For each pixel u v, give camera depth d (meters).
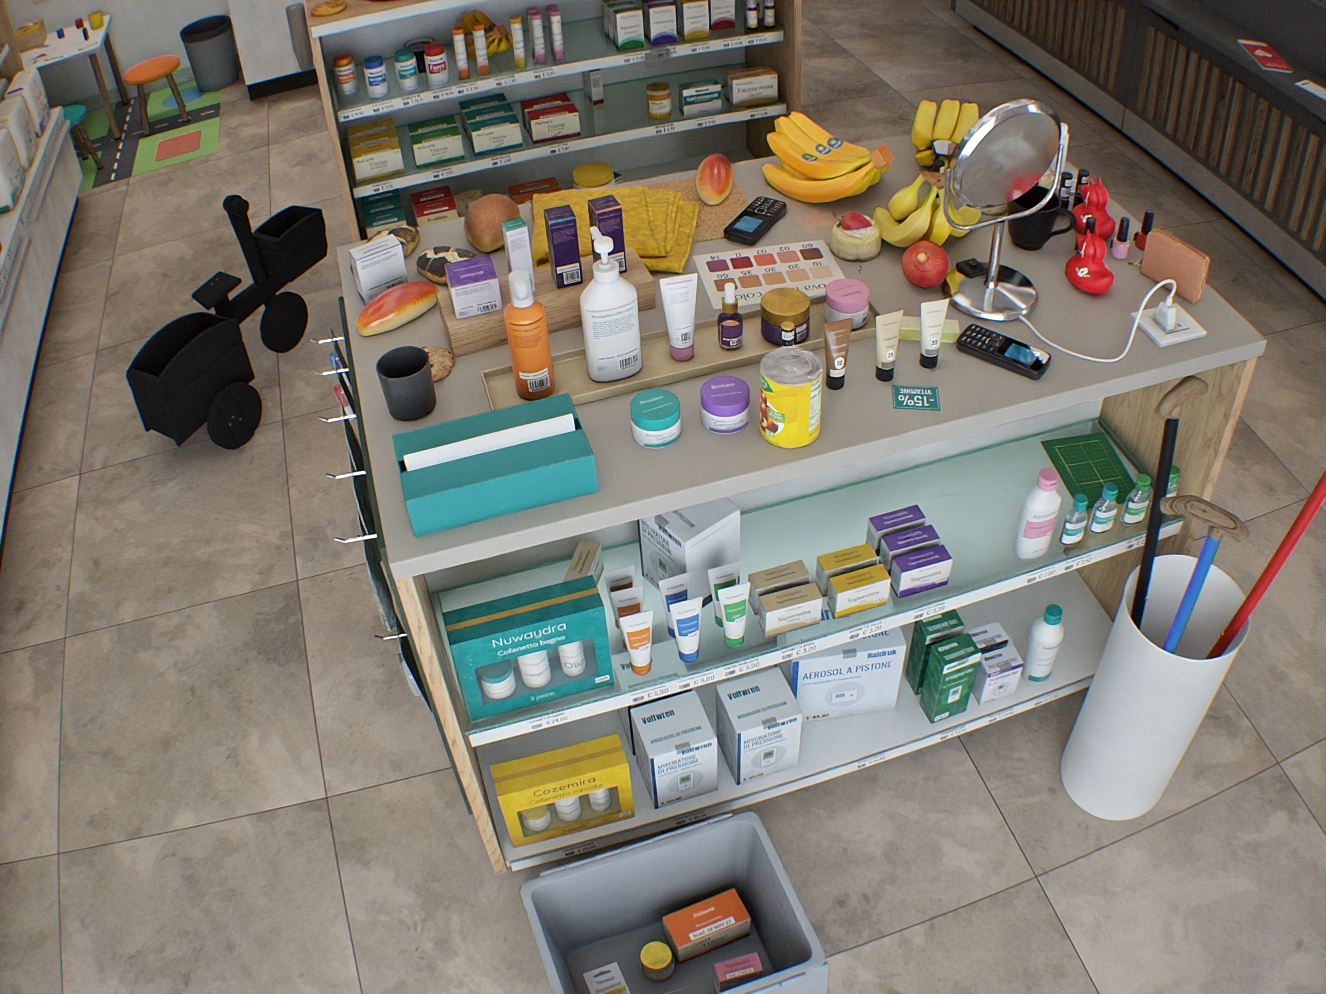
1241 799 1.956
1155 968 1.731
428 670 1.478
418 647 1.443
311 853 2.022
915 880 1.921
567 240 1.577
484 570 1.835
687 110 3.123
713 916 1.821
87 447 2.942
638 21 2.917
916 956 1.811
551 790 1.799
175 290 3.499
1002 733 2.134
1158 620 1.886
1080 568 2.246
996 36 4.451
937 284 1.642
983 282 1.639
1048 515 1.733
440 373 1.567
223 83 4.745
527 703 1.646
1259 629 2.254
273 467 2.828
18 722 2.255
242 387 2.827
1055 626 1.973
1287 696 2.117
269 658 2.375
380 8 2.617
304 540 2.632
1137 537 1.820
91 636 2.436
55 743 2.213
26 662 2.382
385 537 1.355
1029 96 4.202
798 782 1.964
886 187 1.896
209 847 2.031
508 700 1.629
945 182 1.478
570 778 1.791
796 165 1.848
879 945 1.834
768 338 1.576
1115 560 2.104
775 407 1.390
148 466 2.864
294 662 2.365
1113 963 1.752
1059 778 2.046
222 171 4.113
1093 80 3.895
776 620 1.696
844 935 1.855
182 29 4.626
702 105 3.125
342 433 2.908
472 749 1.884
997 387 1.493
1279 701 2.111
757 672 2.139
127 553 2.630
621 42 2.944
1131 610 1.818
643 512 1.388
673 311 1.510
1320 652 2.188
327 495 2.740
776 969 1.810
